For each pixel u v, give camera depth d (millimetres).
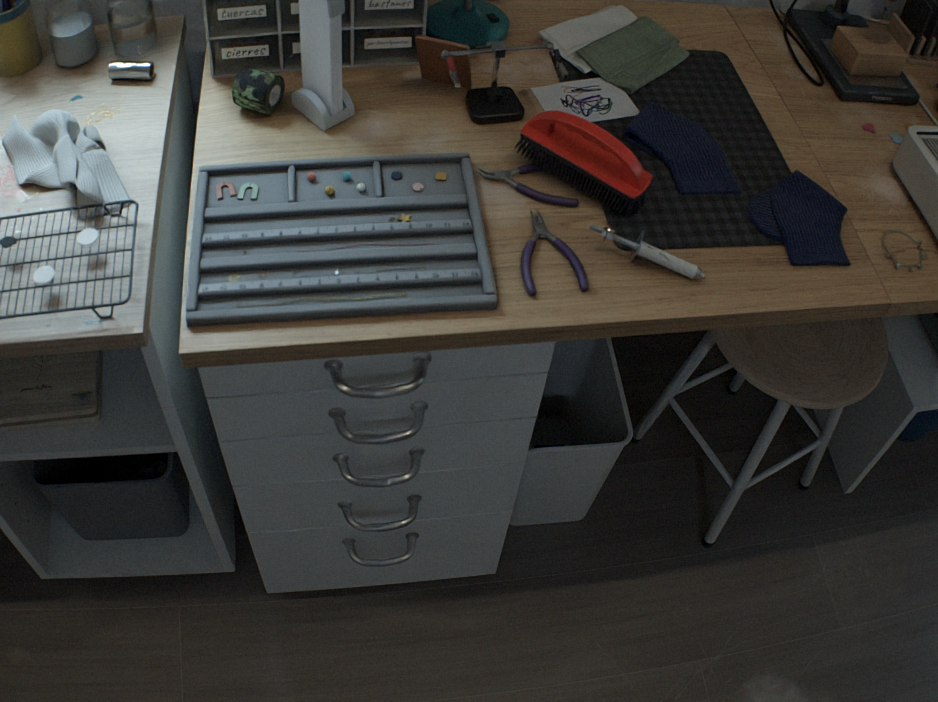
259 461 1124
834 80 1242
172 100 1133
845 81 1235
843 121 1209
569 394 1716
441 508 1300
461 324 933
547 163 1064
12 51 1105
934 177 1052
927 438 1813
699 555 1622
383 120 1114
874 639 1530
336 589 1533
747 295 989
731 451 1762
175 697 1384
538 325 940
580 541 1625
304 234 973
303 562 1390
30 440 1149
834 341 1363
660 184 1081
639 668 1484
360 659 1461
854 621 1552
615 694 1454
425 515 1311
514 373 1048
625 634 1521
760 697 1458
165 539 1495
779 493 1711
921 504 1712
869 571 1616
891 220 1091
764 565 1616
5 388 1153
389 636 1490
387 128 1106
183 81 1256
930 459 1781
